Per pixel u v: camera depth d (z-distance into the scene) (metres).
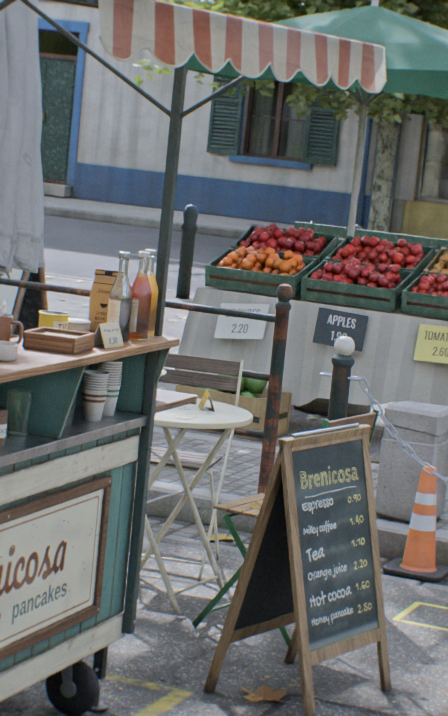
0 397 5.285
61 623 5.404
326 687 6.337
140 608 7.077
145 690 6.118
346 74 5.207
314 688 6.314
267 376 8.483
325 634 6.074
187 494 7.372
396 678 6.516
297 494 5.998
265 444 8.502
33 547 5.194
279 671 6.464
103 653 5.841
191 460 7.643
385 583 7.815
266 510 6.004
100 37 3.781
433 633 7.130
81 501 5.437
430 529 7.986
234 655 6.598
